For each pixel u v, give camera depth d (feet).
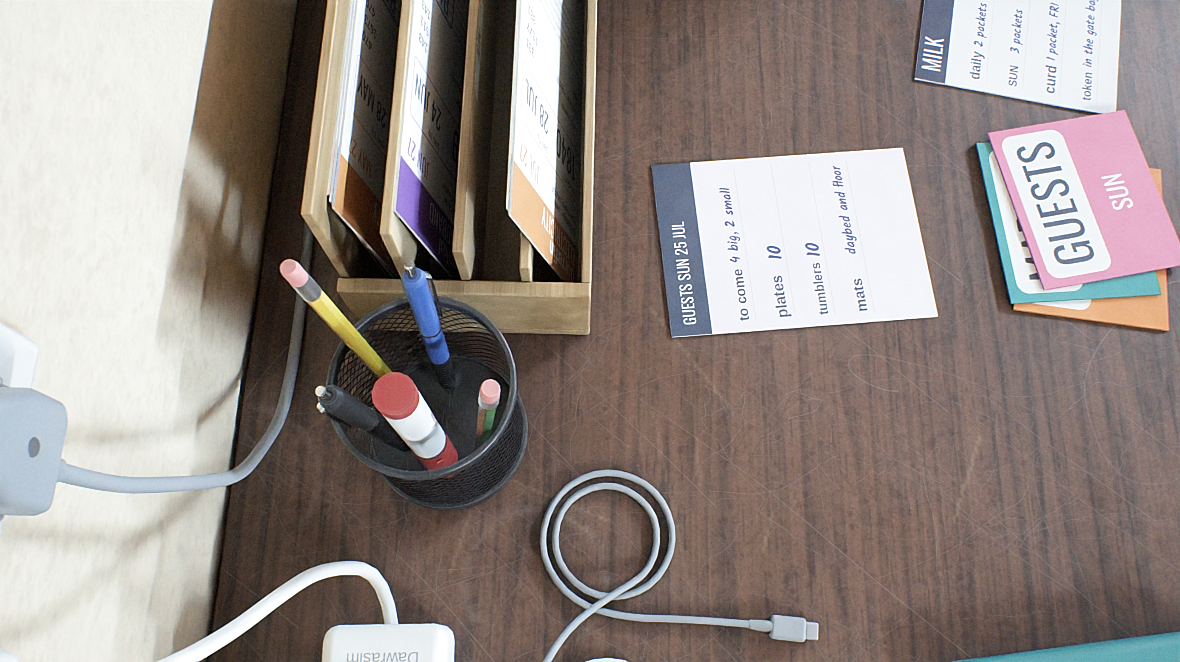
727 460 1.654
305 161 1.821
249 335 1.731
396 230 1.420
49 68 1.074
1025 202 1.800
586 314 1.612
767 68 1.901
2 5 0.986
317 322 1.721
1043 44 1.924
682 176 1.819
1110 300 1.752
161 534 1.387
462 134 1.497
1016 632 1.572
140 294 1.305
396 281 1.537
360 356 1.380
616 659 1.541
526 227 1.465
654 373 1.701
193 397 1.489
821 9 1.947
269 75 1.807
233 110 1.630
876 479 1.647
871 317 1.736
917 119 1.870
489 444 1.331
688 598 1.581
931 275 1.767
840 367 1.709
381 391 1.213
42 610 1.084
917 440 1.670
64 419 0.907
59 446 0.899
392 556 1.595
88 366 1.173
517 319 1.643
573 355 1.709
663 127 1.856
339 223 1.467
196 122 1.478
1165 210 1.799
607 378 1.696
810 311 1.738
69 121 1.118
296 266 1.139
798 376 1.703
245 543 1.598
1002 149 1.834
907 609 1.580
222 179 1.588
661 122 1.859
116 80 1.226
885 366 1.711
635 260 1.768
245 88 1.684
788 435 1.669
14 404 0.830
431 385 1.677
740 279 1.755
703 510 1.626
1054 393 1.700
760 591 1.586
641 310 1.737
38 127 1.055
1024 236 1.782
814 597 1.584
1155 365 1.719
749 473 1.647
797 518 1.624
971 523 1.626
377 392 1.213
